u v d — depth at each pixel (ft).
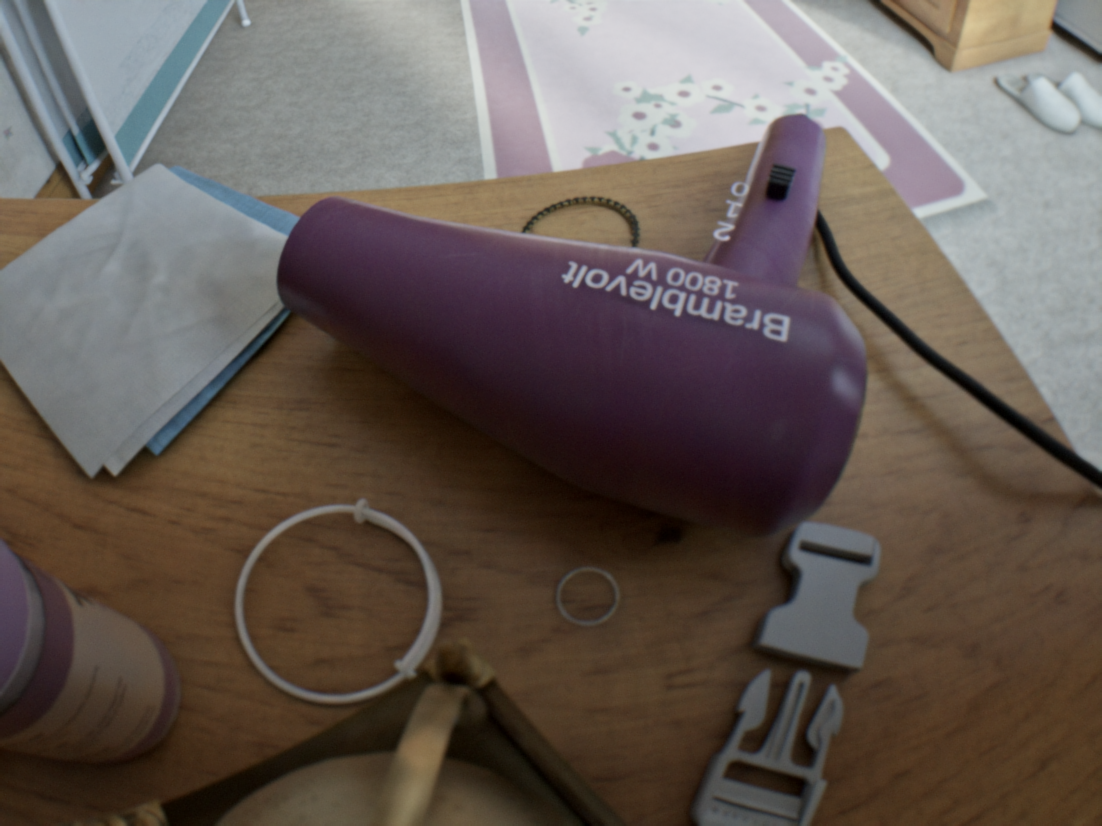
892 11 5.127
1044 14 3.725
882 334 0.597
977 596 0.274
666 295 0.502
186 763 0.327
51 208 1.215
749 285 0.502
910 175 3.330
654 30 5.847
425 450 0.650
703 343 0.453
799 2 5.715
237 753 0.339
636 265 0.555
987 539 0.318
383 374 0.765
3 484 0.640
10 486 0.638
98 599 0.498
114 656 0.344
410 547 0.538
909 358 0.551
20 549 0.553
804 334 0.425
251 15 8.067
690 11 6.021
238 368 0.787
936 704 0.206
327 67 6.485
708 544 0.456
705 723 0.290
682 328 0.471
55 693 0.267
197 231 1.036
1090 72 3.392
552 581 0.470
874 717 0.227
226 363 0.781
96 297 0.917
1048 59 3.745
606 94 5.098
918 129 3.669
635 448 0.435
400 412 0.706
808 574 0.371
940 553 0.334
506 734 0.199
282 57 6.865
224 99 6.263
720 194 0.917
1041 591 0.236
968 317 0.557
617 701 0.337
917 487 0.410
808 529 0.414
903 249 0.696
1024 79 3.672
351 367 0.784
